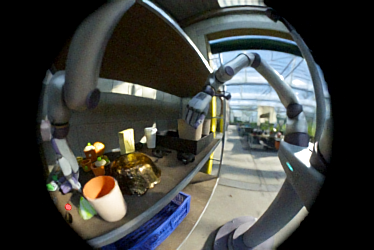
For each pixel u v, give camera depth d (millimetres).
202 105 294
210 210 610
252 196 647
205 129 679
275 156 1445
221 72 261
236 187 881
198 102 299
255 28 404
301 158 83
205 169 1129
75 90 52
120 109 555
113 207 82
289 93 197
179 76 491
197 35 918
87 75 58
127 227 70
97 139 412
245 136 4227
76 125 273
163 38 182
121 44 159
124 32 114
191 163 379
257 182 852
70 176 63
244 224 293
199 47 955
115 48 165
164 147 602
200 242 282
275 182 693
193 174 287
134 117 672
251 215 411
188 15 778
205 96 312
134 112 667
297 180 67
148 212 120
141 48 212
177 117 1206
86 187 75
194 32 933
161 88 703
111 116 498
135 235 214
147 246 132
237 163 1524
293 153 123
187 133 512
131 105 635
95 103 106
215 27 723
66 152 67
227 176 1160
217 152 2220
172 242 223
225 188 906
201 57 293
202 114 304
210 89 310
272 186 655
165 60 316
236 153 2044
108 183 130
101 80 378
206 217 532
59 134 50
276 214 106
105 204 71
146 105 767
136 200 154
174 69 403
